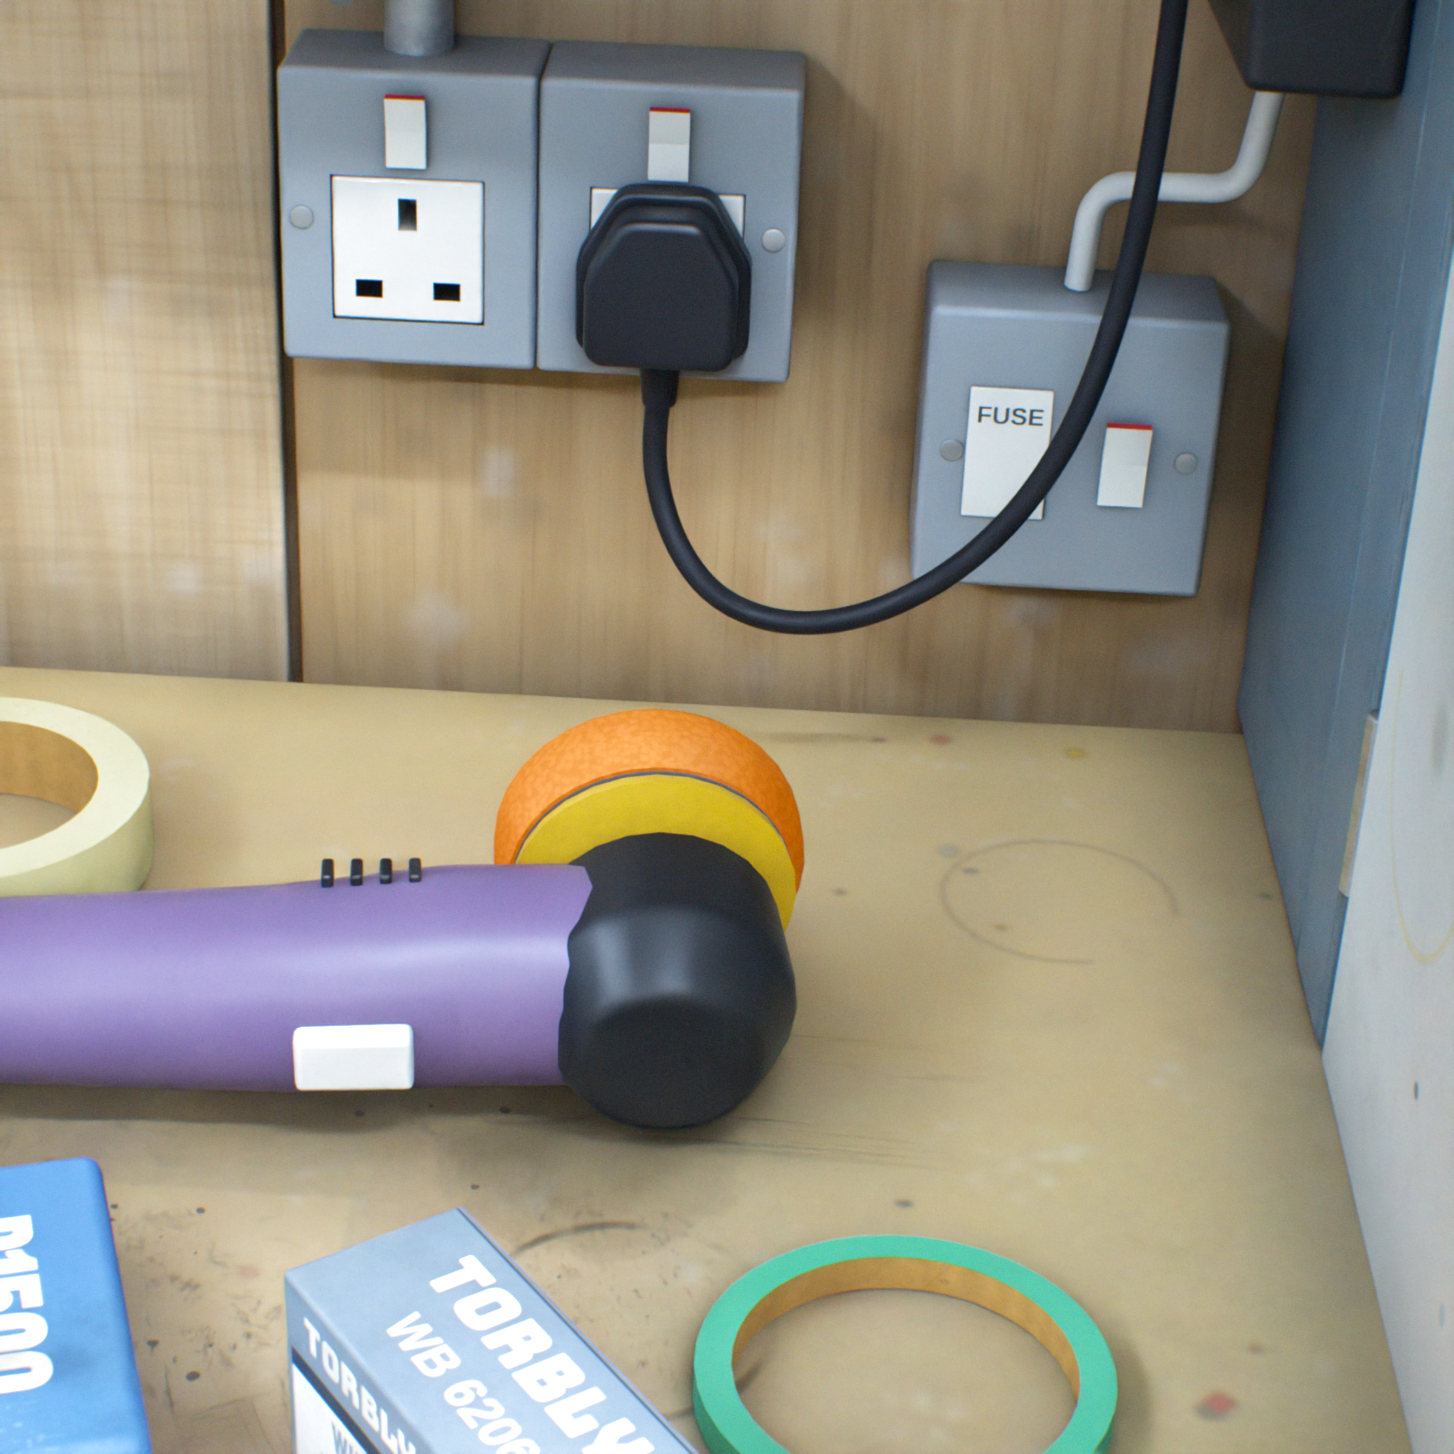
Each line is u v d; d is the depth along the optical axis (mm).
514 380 880
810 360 874
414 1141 706
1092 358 779
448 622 920
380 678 930
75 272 868
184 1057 681
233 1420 616
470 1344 535
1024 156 842
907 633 916
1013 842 844
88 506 905
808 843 839
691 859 701
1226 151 839
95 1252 621
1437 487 646
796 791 865
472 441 890
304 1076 681
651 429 824
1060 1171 706
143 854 800
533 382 880
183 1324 642
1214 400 831
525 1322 541
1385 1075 667
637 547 905
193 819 836
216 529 907
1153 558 855
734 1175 700
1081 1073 743
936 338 825
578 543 905
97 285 870
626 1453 511
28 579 918
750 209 809
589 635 920
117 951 678
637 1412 521
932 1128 720
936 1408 629
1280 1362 647
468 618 919
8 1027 675
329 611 919
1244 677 906
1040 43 826
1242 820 861
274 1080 688
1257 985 783
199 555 912
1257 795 875
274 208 858
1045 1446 620
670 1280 664
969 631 915
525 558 908
